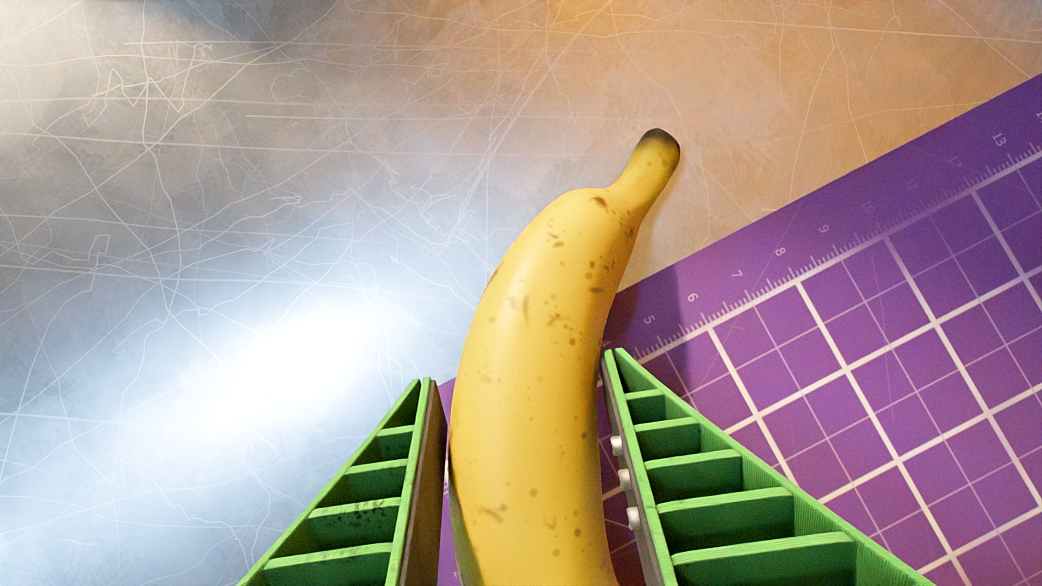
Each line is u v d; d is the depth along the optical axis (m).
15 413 0.183
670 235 0.185
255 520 0.179
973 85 0.187
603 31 0.190
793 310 0.180
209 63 0.190
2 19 0.192
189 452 0.181
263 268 0.185
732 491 0.122
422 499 0.126
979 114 0.184
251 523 0.179
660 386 0.139
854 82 0.188
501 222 0.186
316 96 0.189
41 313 0.185
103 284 0.185
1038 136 0.183
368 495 0.133
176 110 0.189
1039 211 0.181
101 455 0.181
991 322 0.179
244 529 0.179
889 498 0.175
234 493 0.180
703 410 0.178
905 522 0.175
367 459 0.137
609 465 0.177
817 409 0.177
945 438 0.177
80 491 0.181
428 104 0.189
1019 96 0.184
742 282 0.181
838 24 0.189
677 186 0.186
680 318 0.180
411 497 0.122
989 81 0.188
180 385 0.183
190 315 0.184
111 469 0.181
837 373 0.178
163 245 0.186
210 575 0.178
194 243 0.186
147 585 0.178
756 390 0.178
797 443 0.177
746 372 0.178
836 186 0.182
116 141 0.189
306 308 0.184
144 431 0.182
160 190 0.187
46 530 0.180
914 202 0.182
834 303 0.180
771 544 0.101
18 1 0.192
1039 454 0.176
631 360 0.149
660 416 0.140
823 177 0.186
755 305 0.180
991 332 0.179
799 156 0.186
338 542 0.124
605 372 0.148
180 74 0.190
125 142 0.189
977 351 0.178
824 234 0.181
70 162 0.188
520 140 0.188
